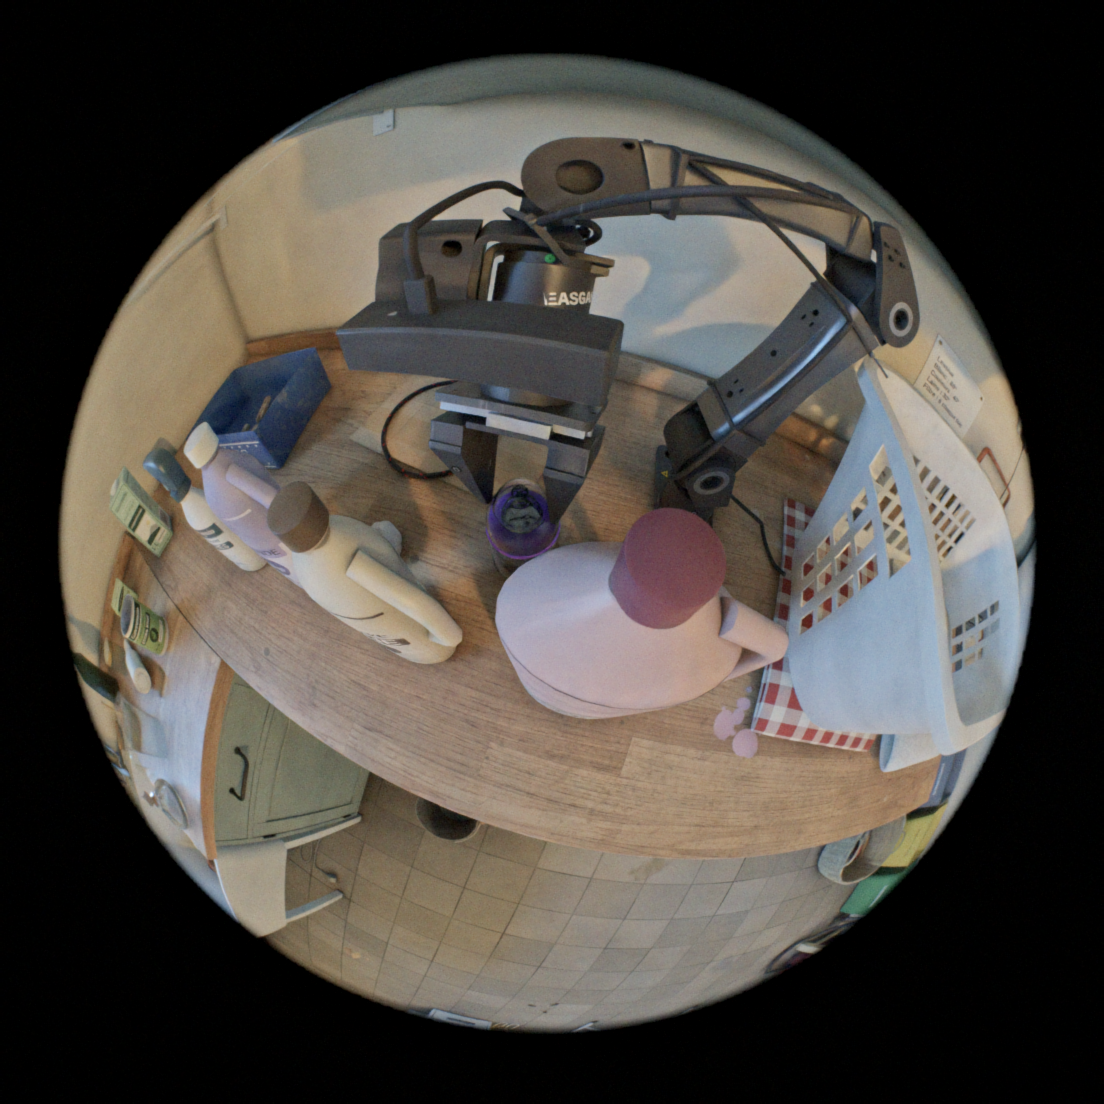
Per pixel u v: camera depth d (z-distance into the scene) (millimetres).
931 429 227
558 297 178
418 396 540
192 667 329
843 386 396
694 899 773
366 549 207
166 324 310
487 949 661
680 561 107
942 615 103
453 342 124
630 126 179
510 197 327
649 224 322
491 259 167
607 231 351
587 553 161
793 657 332
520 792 308
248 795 387
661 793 304
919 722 117
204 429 188
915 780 227
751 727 324
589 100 143
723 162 77
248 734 424
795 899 632
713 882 807
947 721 74
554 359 120
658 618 112
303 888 677
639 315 461
